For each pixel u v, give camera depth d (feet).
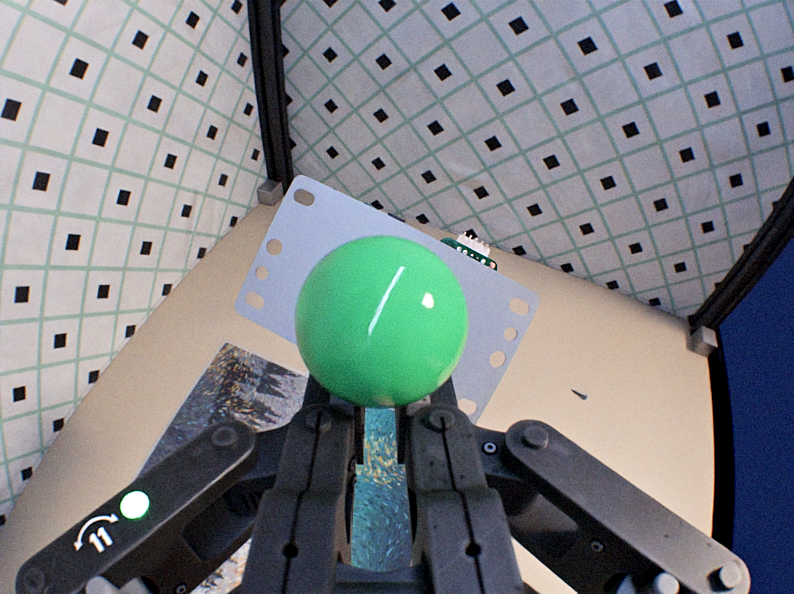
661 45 1.154
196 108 1.625
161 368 1.635
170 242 1.816
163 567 0.168
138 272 1.659
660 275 1.944
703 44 1.050
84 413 1.424
